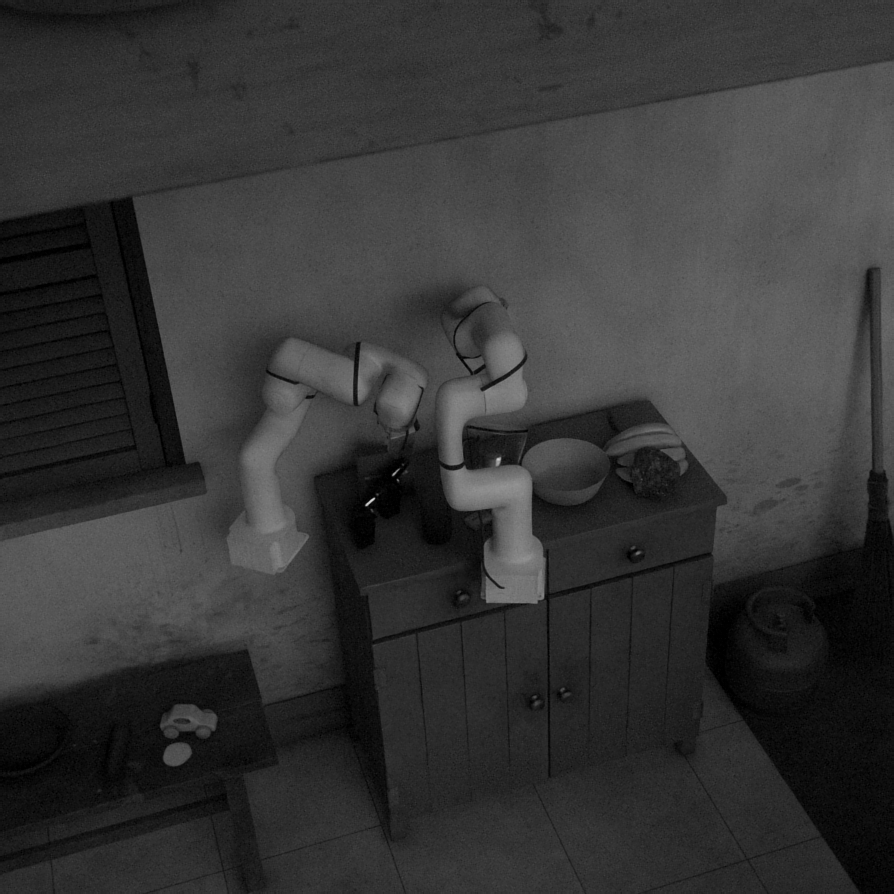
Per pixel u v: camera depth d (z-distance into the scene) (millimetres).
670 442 3085
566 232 3043
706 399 3445
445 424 2593
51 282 2742
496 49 808
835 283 3364
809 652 3517
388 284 2977
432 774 3262
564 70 829
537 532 2968
